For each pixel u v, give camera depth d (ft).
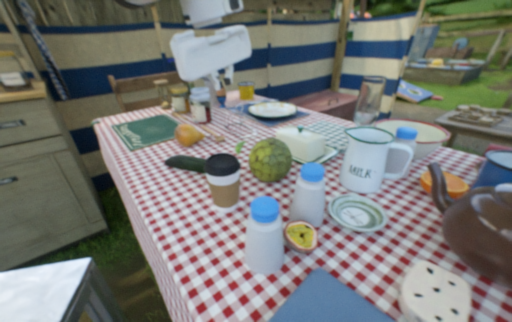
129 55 4.952
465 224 1.017
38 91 3.159
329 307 0.890
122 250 4.286
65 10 4.516
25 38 3.992
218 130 2.710
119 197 5.697
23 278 1.465
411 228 1.308
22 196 3.498
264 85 7.549
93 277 1.603
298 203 1.302
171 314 1.380
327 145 2.184
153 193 1.696
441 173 1.241
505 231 0.906
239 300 0.999
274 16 7.161
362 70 8.720
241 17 6.546
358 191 1.584
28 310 1.295
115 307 1.815
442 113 9.877
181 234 1.341
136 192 1.715
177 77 4.835
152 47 5.184
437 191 1.254
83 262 1.542
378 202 1.509
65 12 4.526
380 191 1.607
